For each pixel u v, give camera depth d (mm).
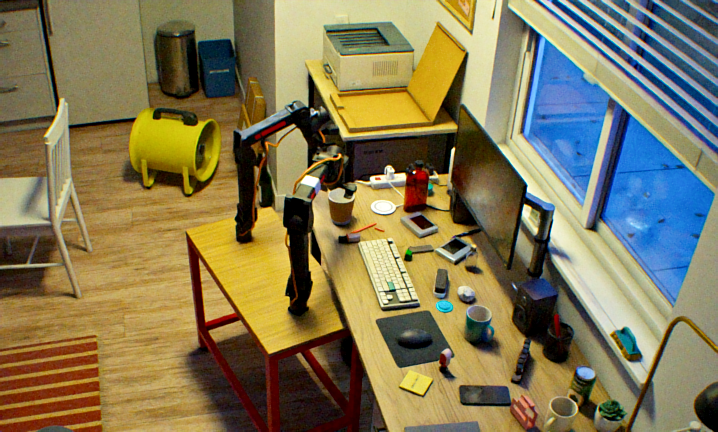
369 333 2510
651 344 2225
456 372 2387
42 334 3524
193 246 3050
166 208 4332
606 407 2177
